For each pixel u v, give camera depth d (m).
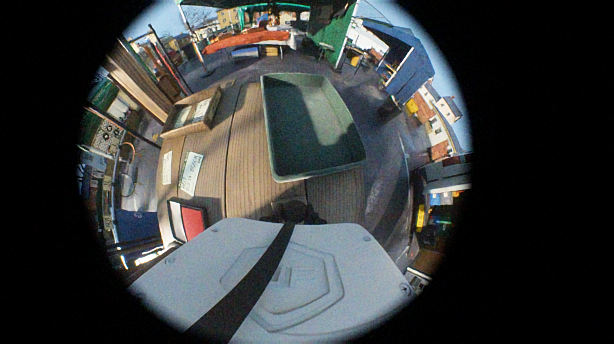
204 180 0.176
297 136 0.193
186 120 0.215
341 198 0.164
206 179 0.177
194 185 0.172
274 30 0.926
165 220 0.141
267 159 0.187
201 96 0.224
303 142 0.189
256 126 0.206
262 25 0.895
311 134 0.194
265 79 0.210
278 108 0.212
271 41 1.119
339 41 0.908
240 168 0.183
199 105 0.226
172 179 0.175
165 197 0.161
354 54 1.156
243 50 1.402
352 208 0.156
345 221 0.150
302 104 0.216
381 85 1.426
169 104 0.207
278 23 1.238
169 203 0.155
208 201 0.165
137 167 0.979
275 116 0.206
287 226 0.053
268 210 0.163
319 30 1.214
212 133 0.204
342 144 0.188
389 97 0.830
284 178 0.133
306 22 2.378
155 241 0.197
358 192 0.165
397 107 0.707
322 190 0.170
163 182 0.171
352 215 0.152
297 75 0.204
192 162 0.186
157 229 0.527
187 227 0.134
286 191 0.171
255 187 0.173
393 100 0.785
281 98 0.221
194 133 0.207
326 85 0.208
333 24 0.641
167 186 0.170
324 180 0.175
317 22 0.962
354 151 0.171
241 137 0.199
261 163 0.185
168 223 0.140
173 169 0.182
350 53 1.259
